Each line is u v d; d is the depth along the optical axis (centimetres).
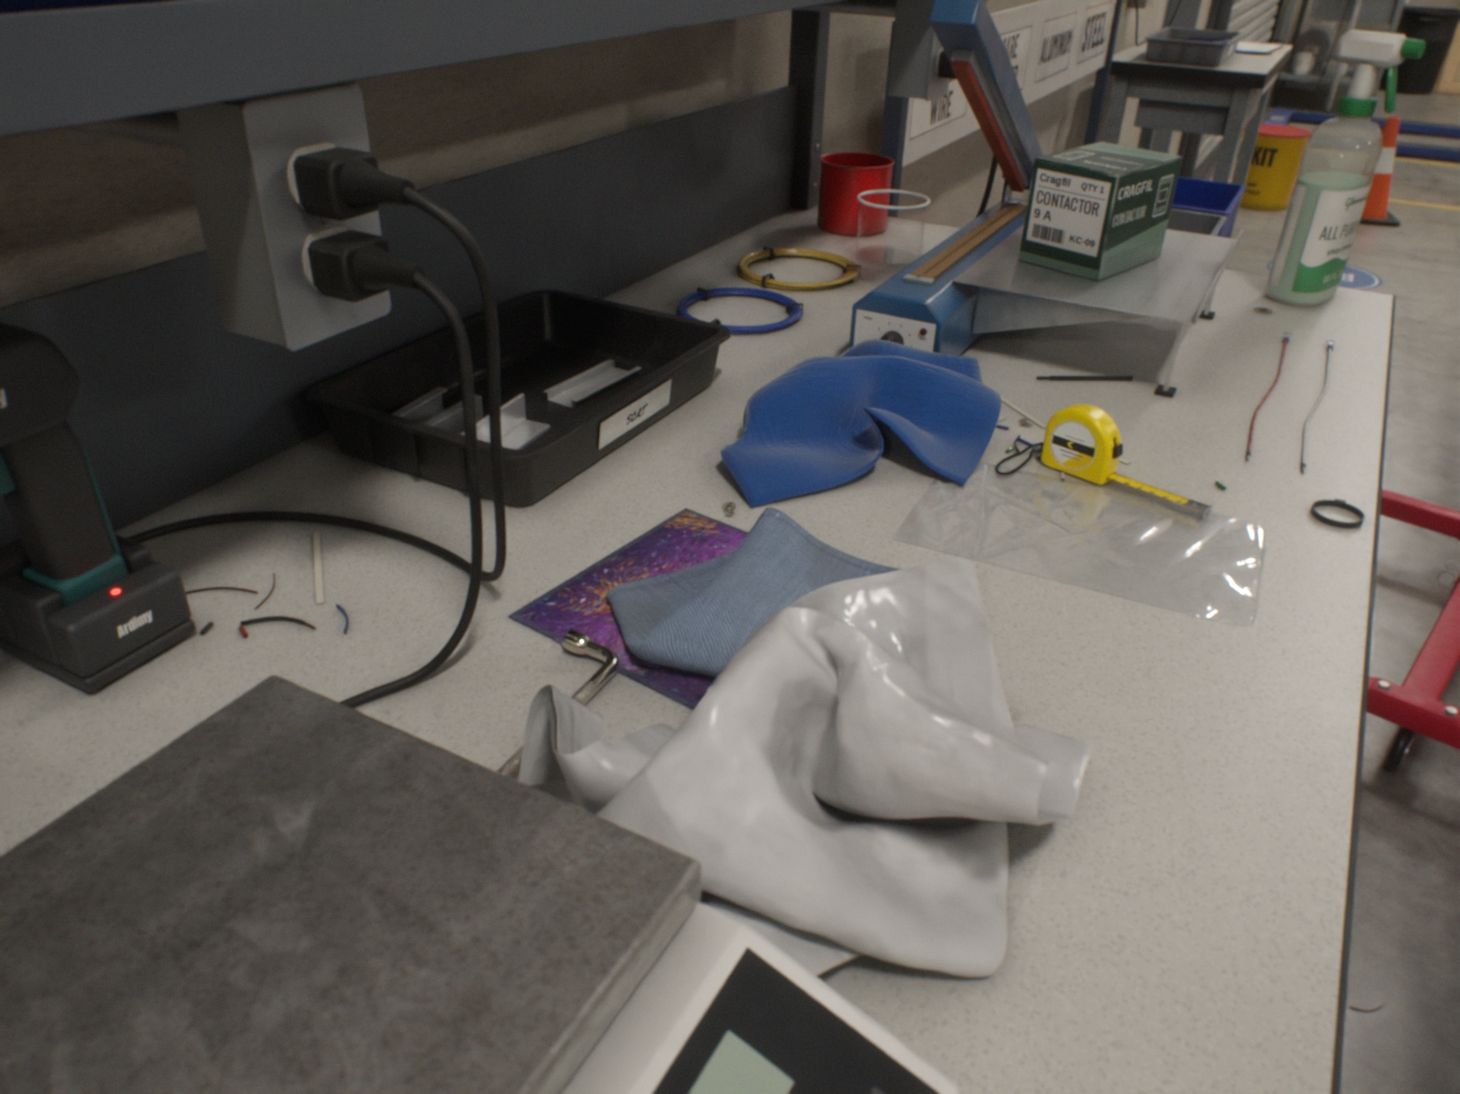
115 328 69.0
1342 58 111.4
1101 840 51.2
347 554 71.2
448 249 93.5
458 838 38.6
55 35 38.6
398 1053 31.5
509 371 97.3
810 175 147.8
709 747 42.6
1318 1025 43.1
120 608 58.1
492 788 40.8
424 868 37.4
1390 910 164.1
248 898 36.1
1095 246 99.2
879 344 92.9
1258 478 83.8
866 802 47.0
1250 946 46.2
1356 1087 139.5
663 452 85.1
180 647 62.2
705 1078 34.4
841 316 113.2
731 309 114.2
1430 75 865.6
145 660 61.1
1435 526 246.3
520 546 72.5
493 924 35.5
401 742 42.8
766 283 120.8
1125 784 54.5
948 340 97.8
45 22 38.2
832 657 48.7
